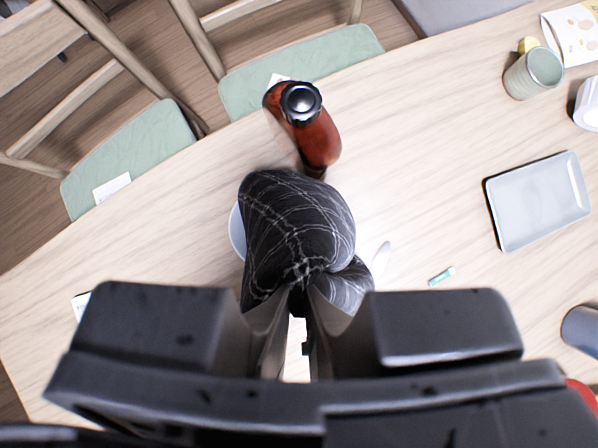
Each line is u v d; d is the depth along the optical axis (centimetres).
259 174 30.9
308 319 12.3
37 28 36.9
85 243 44.6
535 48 35.8
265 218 22.0
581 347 39.0
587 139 43.4
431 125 43.9
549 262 43.6
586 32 41.4
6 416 116.2
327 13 113.8
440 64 43.8
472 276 43.8
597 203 43.4
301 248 14.8
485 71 43.7
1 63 38.3
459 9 82.2
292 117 23.0
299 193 24.1
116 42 48.6
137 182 44.4
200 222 44.3
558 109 43.5
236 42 114.3
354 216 44.0
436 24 98.0
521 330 43.7
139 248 44.5
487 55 43.7
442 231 43.9
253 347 5.5
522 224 43.1
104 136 115.1
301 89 22.8
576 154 41.3
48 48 40.3
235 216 39.0
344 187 44.0
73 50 115.4
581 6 42.5
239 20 114.3
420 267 43.9
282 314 10.3
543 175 43.0
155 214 44.4
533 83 36.6
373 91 44.0
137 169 71.1
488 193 41.6
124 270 44.5
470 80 43.7
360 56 70.4
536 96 43.6
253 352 5.5
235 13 54.1
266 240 19.2
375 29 113.6
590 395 37.3
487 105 43.7
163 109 71.0
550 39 42.9
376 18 113.6
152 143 71.1
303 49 70.6
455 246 43.8
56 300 44.7
